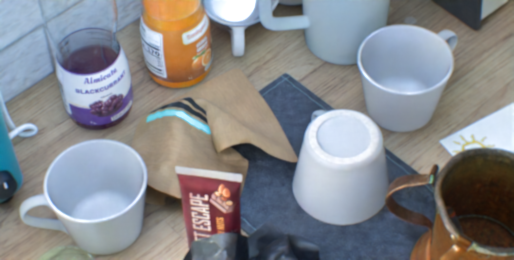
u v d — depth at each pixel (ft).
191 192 2.990
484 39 3.938
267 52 3.961
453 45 3.695
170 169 3.481
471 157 3.050
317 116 3.525
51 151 3.709
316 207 3.397
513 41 3.922
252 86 3.820
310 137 3.321
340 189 3.303
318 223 3.421
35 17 3.711
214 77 3.894
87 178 3.473
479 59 3.872
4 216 3.534
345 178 3.270
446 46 3.567
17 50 3.745
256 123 3.705
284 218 3.443
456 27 3.988
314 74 3.873
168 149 3.527
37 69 3.878
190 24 3.654
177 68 3.763
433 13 4.045
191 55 3.731
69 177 3.420
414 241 3.352
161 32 3.652
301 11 4.096
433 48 3.636
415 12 4.055
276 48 3.972
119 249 3.382
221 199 2.983
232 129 3.470
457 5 3.964
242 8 4.049
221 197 2.977
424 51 3.674
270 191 3.518
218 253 3.076
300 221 3.431
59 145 3.724
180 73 3.784
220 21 3.787
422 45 3.665
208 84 3.853
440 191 2.957
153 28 3.660
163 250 3.406
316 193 3.359
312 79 3.857
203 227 3.110
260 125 3.691
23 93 3.901
